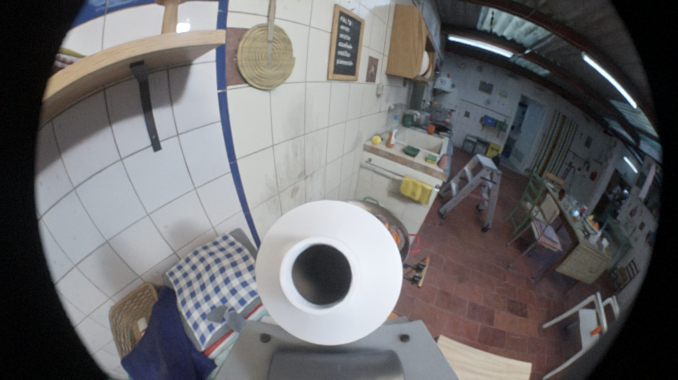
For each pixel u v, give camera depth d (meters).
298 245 0.063
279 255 0.079
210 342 0.201
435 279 1.230
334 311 0.052
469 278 1.211
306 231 0.084
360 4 0.597
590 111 1.514
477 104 3.677
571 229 0.779
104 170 0.133
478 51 3.003
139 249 0.226
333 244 0.063
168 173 0.287
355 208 0.099
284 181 0.676
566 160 2.499
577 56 0.690
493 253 1.433
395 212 1.277
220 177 0.428
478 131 3.930
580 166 2.191
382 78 1.081
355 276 0.058
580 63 0.738
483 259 1.379
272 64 0.423
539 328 0.585
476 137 3.961
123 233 0.184
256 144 0.503
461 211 2.030
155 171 0.255
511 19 1.094
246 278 0.359
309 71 0.563
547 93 2.366
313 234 0.082
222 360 0.203
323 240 0.064
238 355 0.051
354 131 1.027
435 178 1.015
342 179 1.125
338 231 0.084
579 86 1.099
